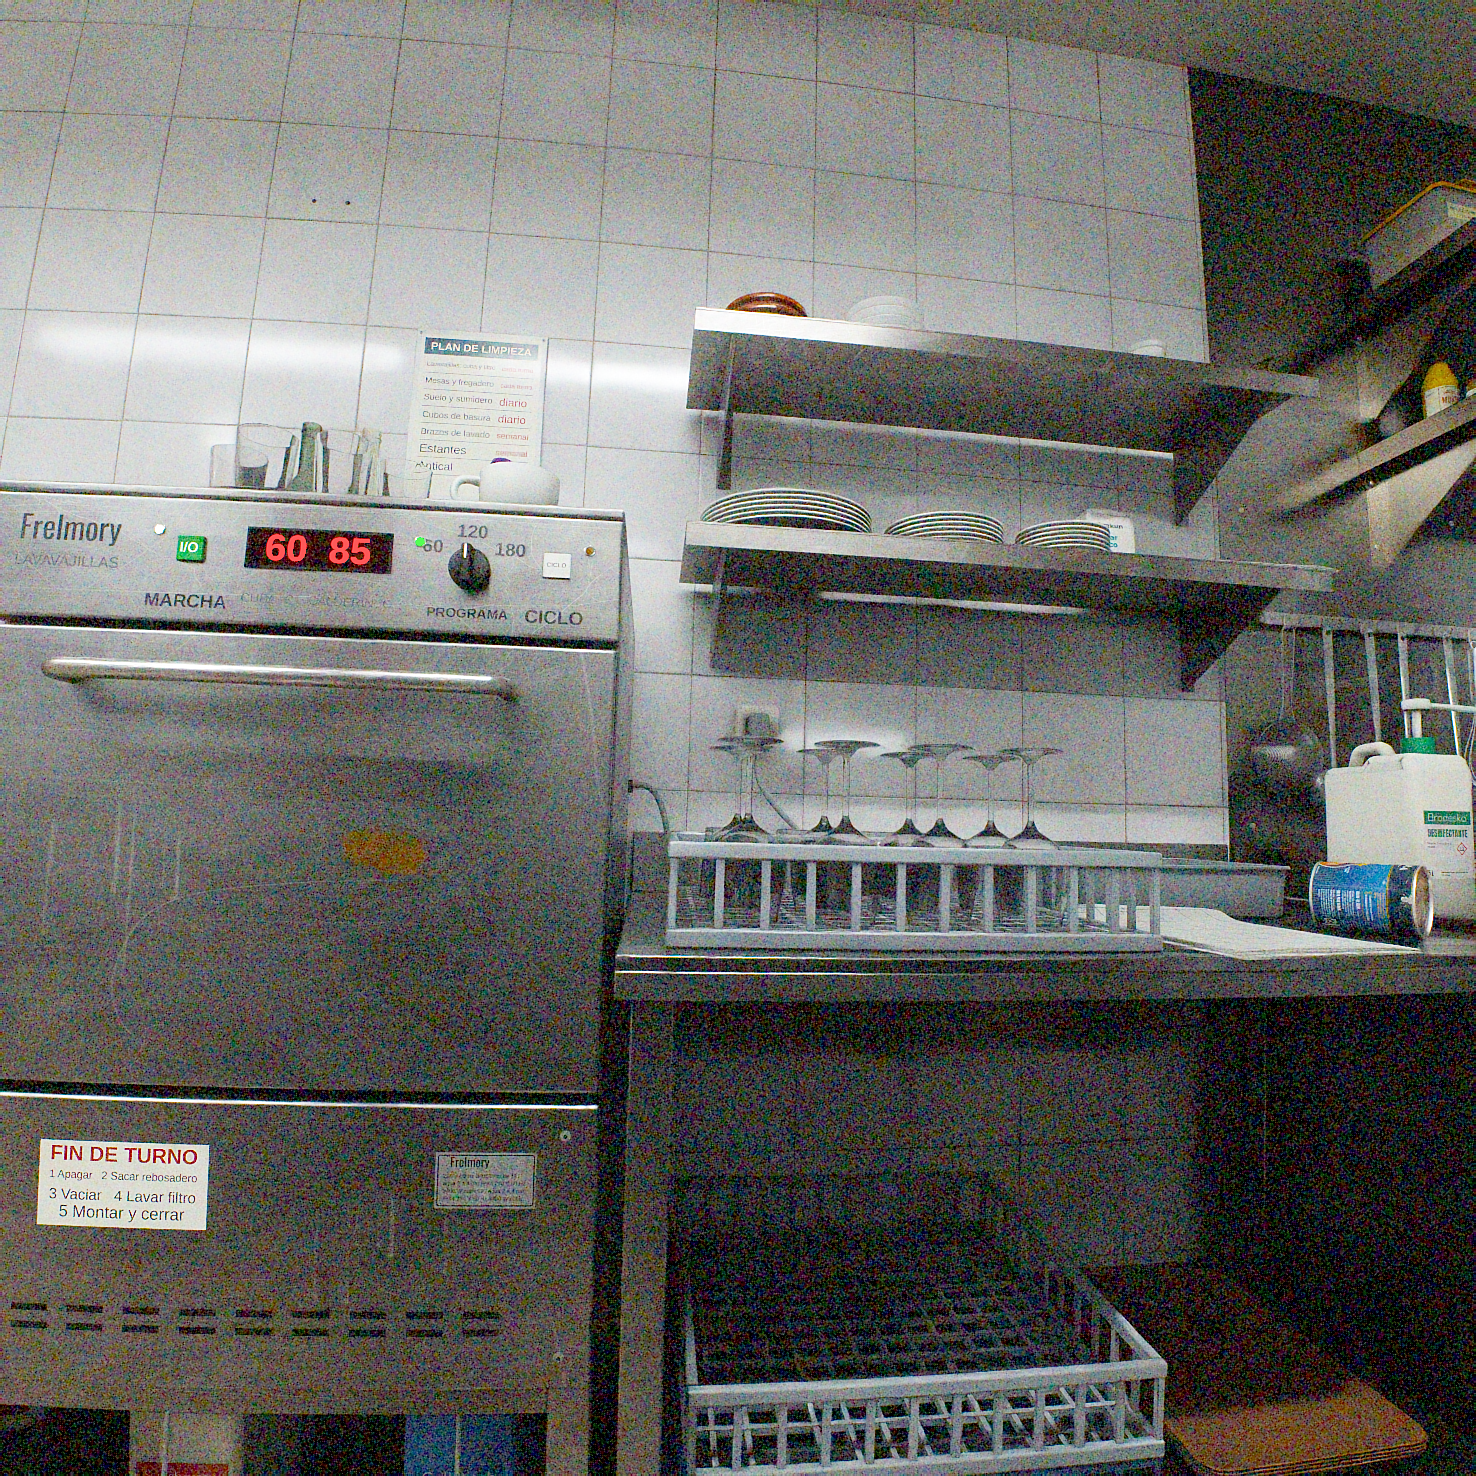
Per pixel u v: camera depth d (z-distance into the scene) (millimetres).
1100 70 1652
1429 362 1561
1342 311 1659
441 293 1451
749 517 1180
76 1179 692
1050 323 1579
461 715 769
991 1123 1419
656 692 1426
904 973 758
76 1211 690
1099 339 1587
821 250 1540
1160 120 1657
